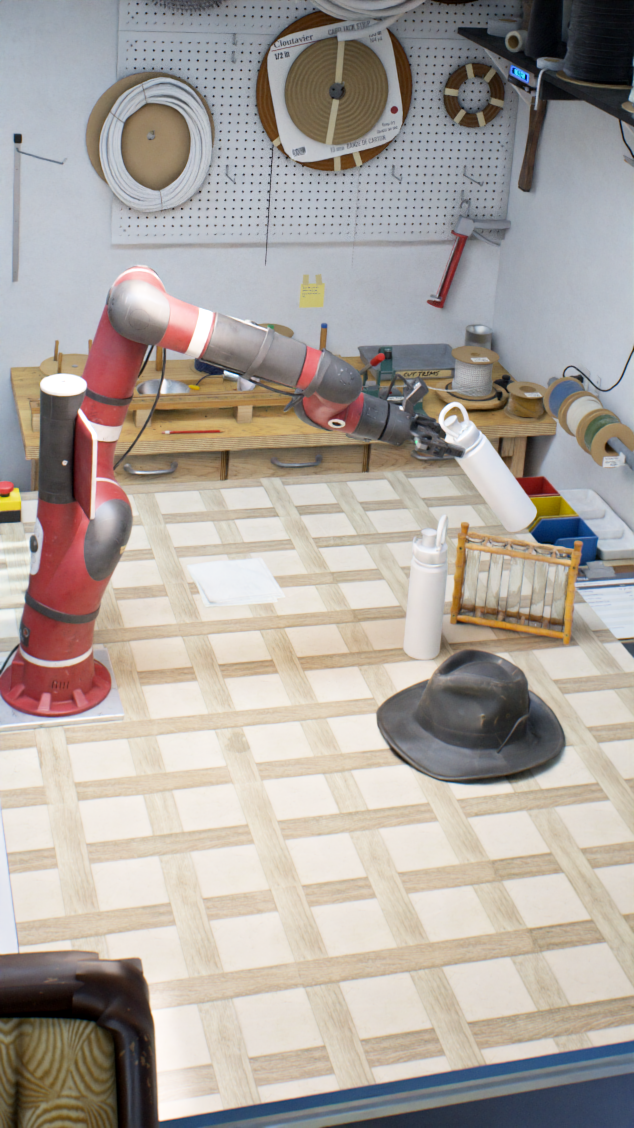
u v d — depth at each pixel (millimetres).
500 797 2785
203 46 4481
